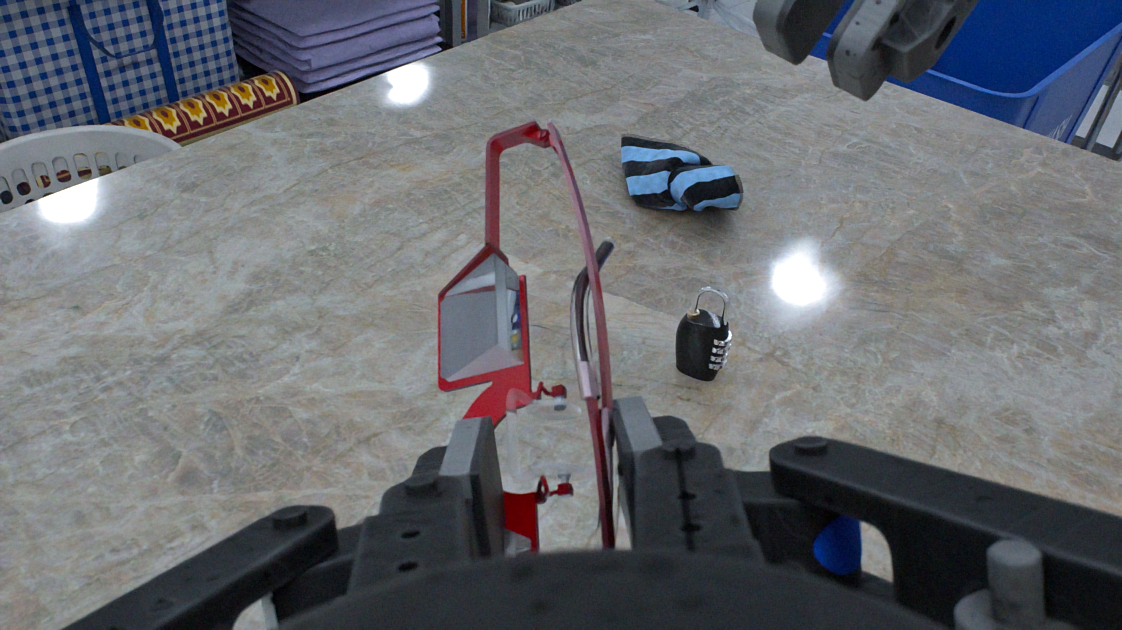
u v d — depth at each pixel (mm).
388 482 534
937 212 817
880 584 128
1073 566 89
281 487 526
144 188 764
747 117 943
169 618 103
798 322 678
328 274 687
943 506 105
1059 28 2033
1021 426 606
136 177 777
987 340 676
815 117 953
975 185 860
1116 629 87
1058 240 793
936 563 105
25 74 2003
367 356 618
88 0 2033
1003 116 1501
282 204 759
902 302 706
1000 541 96
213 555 120
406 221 751
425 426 571
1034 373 650
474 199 784
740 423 591
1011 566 91
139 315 637
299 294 666
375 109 903
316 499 521
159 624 102
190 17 2233
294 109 892
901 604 111
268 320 641
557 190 804
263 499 518
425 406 585
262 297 661
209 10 2262
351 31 2449
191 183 775
